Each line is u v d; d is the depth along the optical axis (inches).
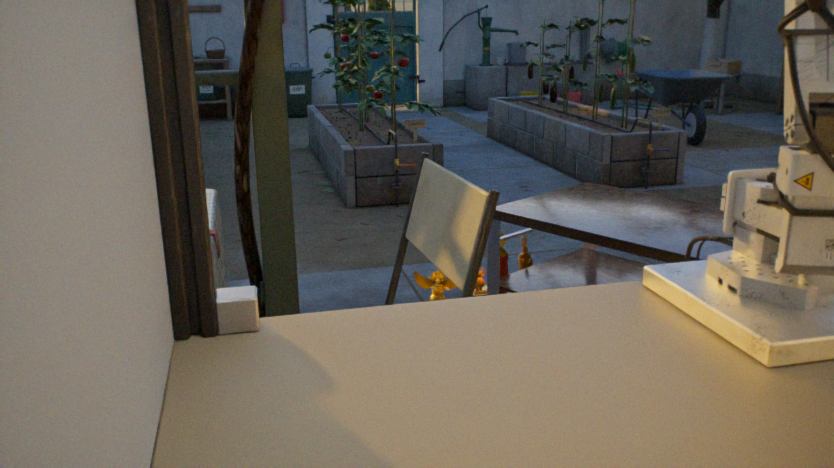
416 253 142.61
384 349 20.22
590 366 19.09
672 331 21.09
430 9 345.34
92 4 12.81
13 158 7.80
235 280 129.38
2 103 7.59
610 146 187.82
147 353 15.90
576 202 107.78
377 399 17.61
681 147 192.55
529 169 216.34
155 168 19.53
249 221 88.17
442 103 358.78
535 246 145.65
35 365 8.00
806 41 19.57
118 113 14.60
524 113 236.58
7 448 6.95
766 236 22.45
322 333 21.29
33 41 8.92
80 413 9.78
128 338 13.76
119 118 14.67
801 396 17.48
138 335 14.91
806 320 19.99
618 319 21.96
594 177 193.17
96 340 11.07
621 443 15.69
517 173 211.25
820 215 19.58
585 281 108.14
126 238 14.39
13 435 7.14
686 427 16.25
